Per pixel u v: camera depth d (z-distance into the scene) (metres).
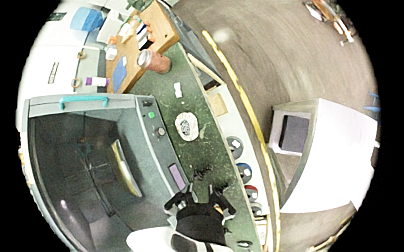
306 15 0.389
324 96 0.555
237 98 0.994
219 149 0.308
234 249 0.310
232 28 0.894
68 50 0.331
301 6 0.360
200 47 0.937
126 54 0.484
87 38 0.511
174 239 0.053
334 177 0.122
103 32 0.565
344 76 0.334
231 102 0.873
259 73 0.864
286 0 0.442
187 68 0.328
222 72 1.028
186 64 0.328
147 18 0.388
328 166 0.145
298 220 0.638
